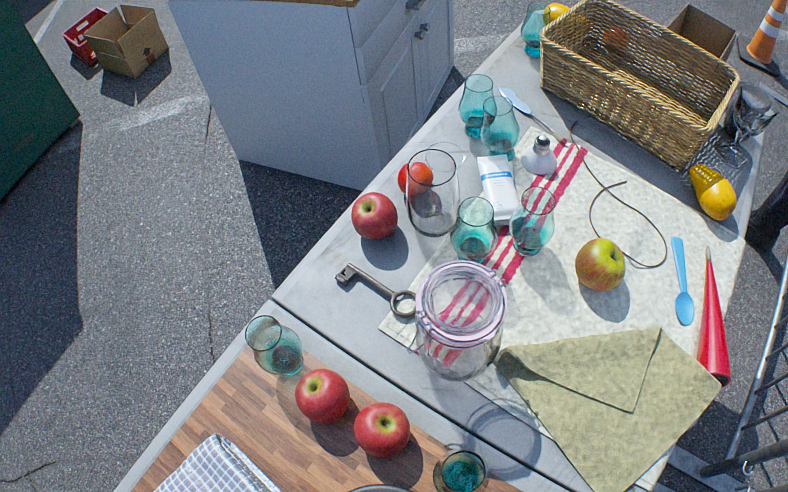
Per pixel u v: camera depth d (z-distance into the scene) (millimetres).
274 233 1686
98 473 1267
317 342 690
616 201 771
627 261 705
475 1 2342
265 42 1268
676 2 2344
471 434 614
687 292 667
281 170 1829
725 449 1179
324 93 1375
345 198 1738
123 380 1435
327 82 1330
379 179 829
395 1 1280
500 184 768
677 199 765
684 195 772
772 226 1401
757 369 1165
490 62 969
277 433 624
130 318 1552
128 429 1347
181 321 1536
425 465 592
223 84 1496
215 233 1706
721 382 571
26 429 1338
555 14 971
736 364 1310
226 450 563
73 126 2132
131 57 2174
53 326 1551
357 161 1604
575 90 852
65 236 1766
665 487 1144
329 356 678
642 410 593
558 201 777
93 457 1295
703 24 1953
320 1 1085
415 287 719
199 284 1603
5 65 1595
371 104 1354
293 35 1213
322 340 691
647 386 609
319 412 581
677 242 716
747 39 2137
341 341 688
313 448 612
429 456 598
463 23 2238
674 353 619
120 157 1965
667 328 652
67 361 1476
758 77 1996
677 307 660
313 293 730
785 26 2277
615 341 638
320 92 1377
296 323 707
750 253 1504
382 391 648
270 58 1320
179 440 622
